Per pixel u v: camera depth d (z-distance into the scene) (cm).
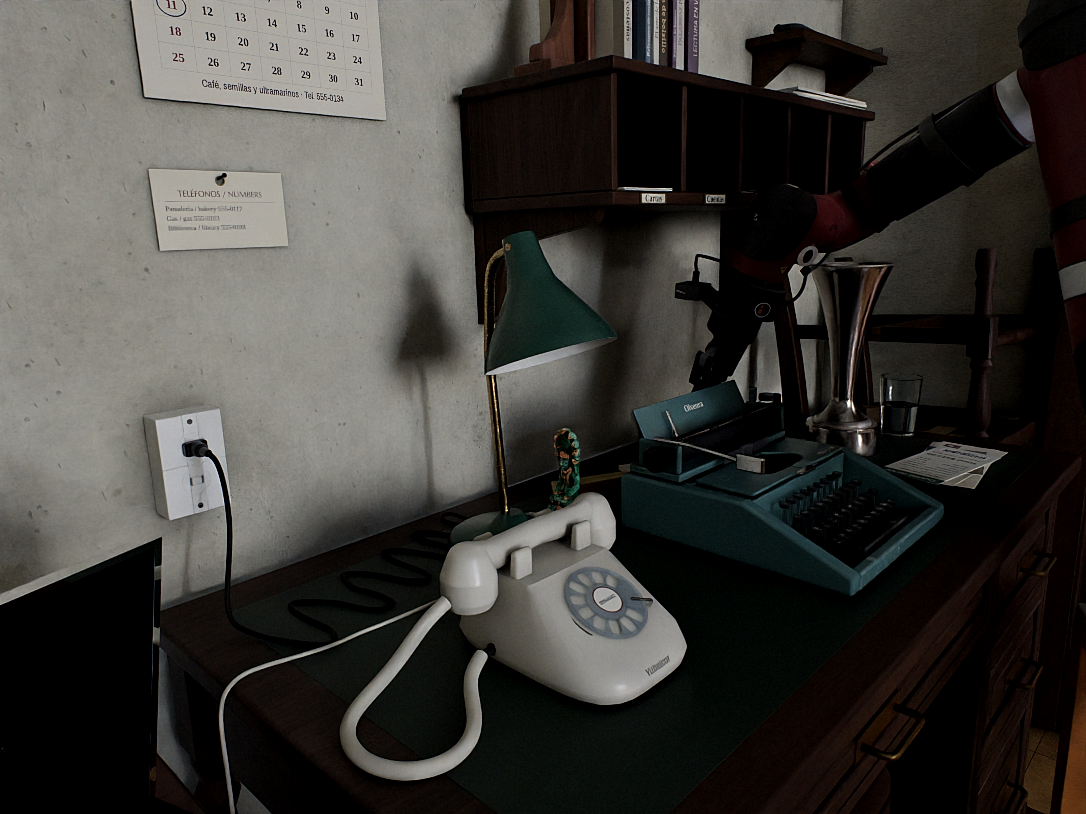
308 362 97.8
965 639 99.2
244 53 86.4
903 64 183.6
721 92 107.1
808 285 197.6
